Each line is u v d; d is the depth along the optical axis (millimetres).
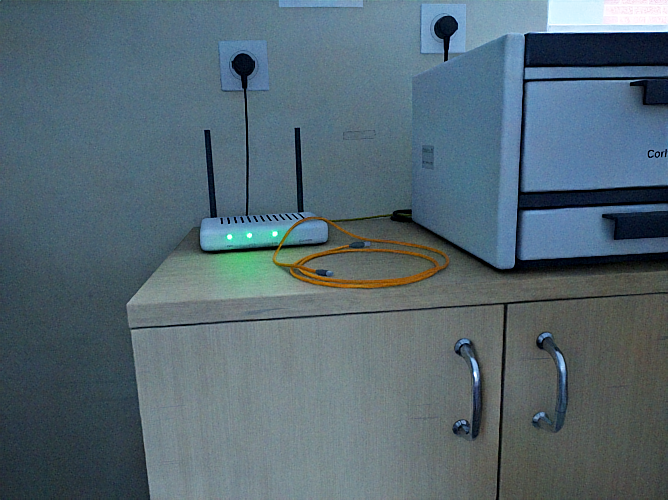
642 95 544
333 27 927
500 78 533
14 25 864
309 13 917
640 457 623
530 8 963
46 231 937
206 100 925
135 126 919
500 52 530
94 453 1036
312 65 935
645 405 608
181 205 957
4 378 983
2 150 901
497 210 558
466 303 553
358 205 999
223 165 952
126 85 904
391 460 581
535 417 590
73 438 1024
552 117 537
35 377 990
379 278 576
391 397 565
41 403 1001
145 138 926
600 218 565
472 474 598
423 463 587
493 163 561
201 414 542
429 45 945
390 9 932
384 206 1006
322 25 924
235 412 546
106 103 906
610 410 604
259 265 650
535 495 615
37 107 893
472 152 618
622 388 599
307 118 953
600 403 600
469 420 583
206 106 927
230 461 557
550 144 542
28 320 966
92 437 1028
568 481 617
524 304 562
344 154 975
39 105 893
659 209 572
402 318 547
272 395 547
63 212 934
